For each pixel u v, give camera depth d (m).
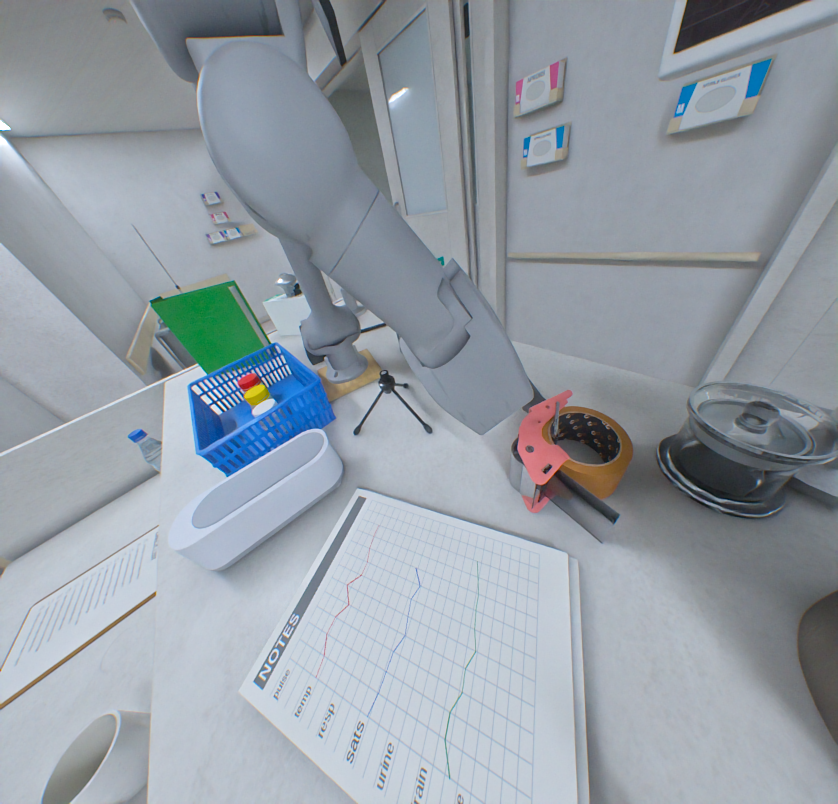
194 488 0.430
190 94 2.798
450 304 0.193
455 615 0.225
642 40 1.040
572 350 1.919
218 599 0.290
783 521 0.245
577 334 1.831
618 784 0.161
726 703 0.176
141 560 0.627
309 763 0.190
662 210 1.233
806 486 0.256
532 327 2.068
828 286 0.991
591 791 0.161
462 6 1.346
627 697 0.186
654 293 1.409
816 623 0.177
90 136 3.093
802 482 0.257
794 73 0.860
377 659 0.213
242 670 0.239
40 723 0.434
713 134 1.029
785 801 0.148
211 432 0.460
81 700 0.447
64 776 0.329
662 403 0.378
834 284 0.980
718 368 1.263
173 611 0.289
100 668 0.477
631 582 0.233
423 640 0.217
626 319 1.567
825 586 0.208
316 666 0.217
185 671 0.246
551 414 0.321
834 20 0.148
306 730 0.191
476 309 0.192
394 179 2.171
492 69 1.320
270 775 0.190
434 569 0.255
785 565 0.222
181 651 0.259
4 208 1.684
